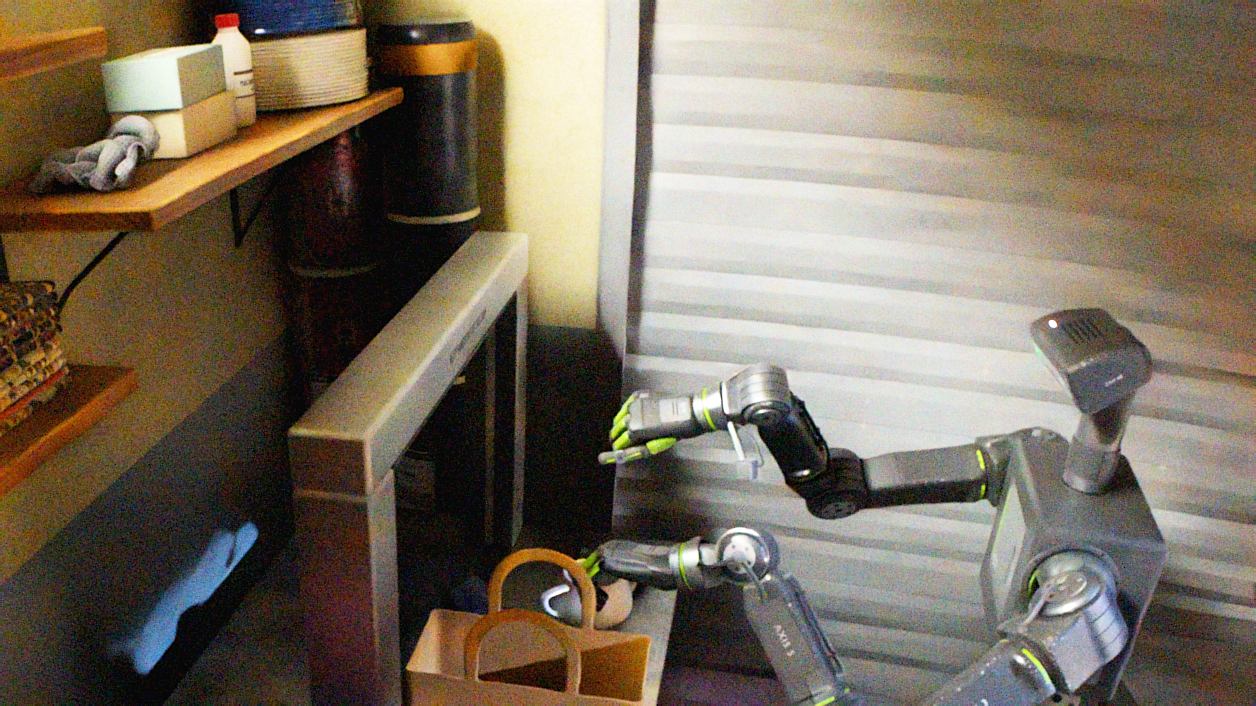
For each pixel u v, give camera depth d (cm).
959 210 157.7
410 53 165.1
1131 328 154.9
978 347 167.9
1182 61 131.3
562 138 180.4
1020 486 132.2
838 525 194.2
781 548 201.4
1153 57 132.9
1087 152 144.4
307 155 183.1
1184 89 132.7
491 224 194.0
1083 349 112.5
